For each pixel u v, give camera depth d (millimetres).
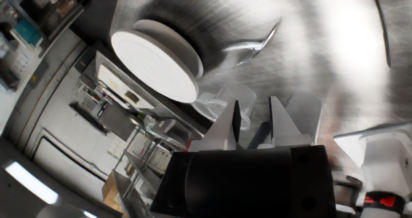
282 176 71
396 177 206
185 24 374
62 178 3277
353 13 156
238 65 382
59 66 3218
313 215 64
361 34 169
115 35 404
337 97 298
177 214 85
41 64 2947
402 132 206
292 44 271
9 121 2553
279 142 114
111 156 3970
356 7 146
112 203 1957
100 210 3578
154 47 361
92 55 3244
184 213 85
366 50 181
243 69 409
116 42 439
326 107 343
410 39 112
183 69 388
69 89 3451
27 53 1661
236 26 308
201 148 129
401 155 208
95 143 3781
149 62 442
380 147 255
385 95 206
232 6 272
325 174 78
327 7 176
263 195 71
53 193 2603
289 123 130
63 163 3327
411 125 184
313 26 217
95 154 3769
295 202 73
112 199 1962
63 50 3314
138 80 848
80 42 3530
